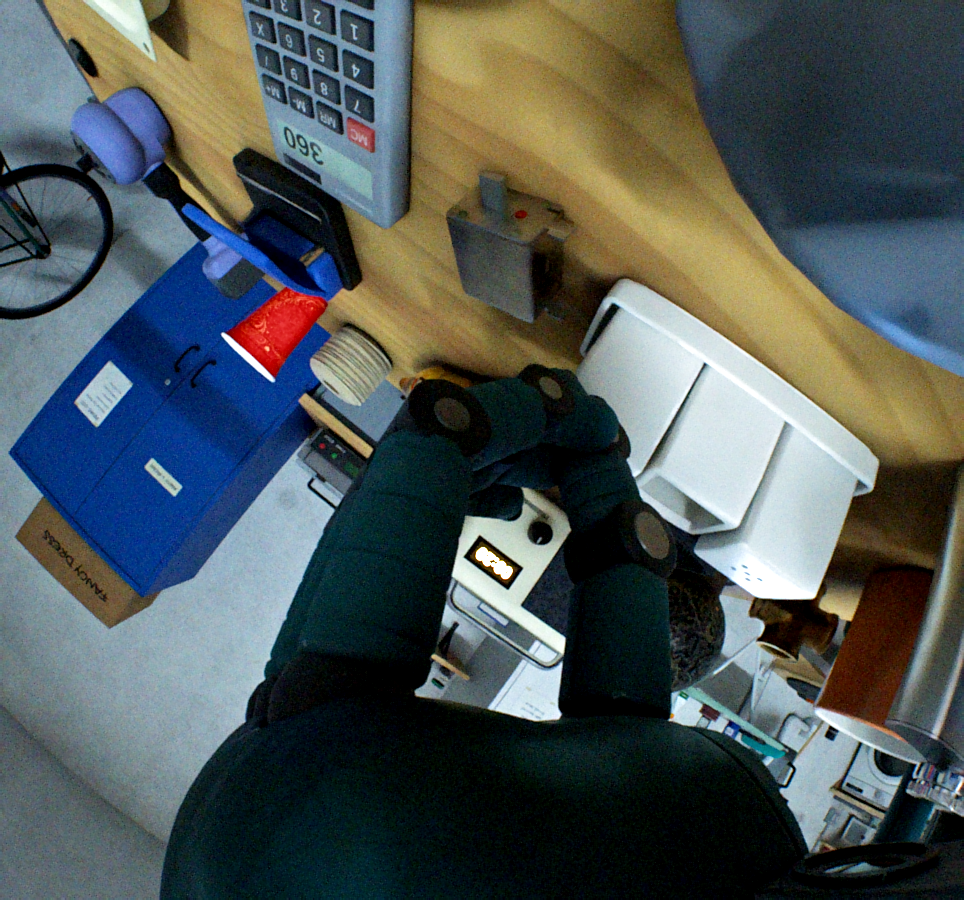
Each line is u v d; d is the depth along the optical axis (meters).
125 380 1.308
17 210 0.893
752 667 2.217
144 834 1.310
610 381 0.163
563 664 0.089
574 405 0.103
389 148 0.175
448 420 0.075
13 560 1.419
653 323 0.167
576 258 0.187
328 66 0.146
